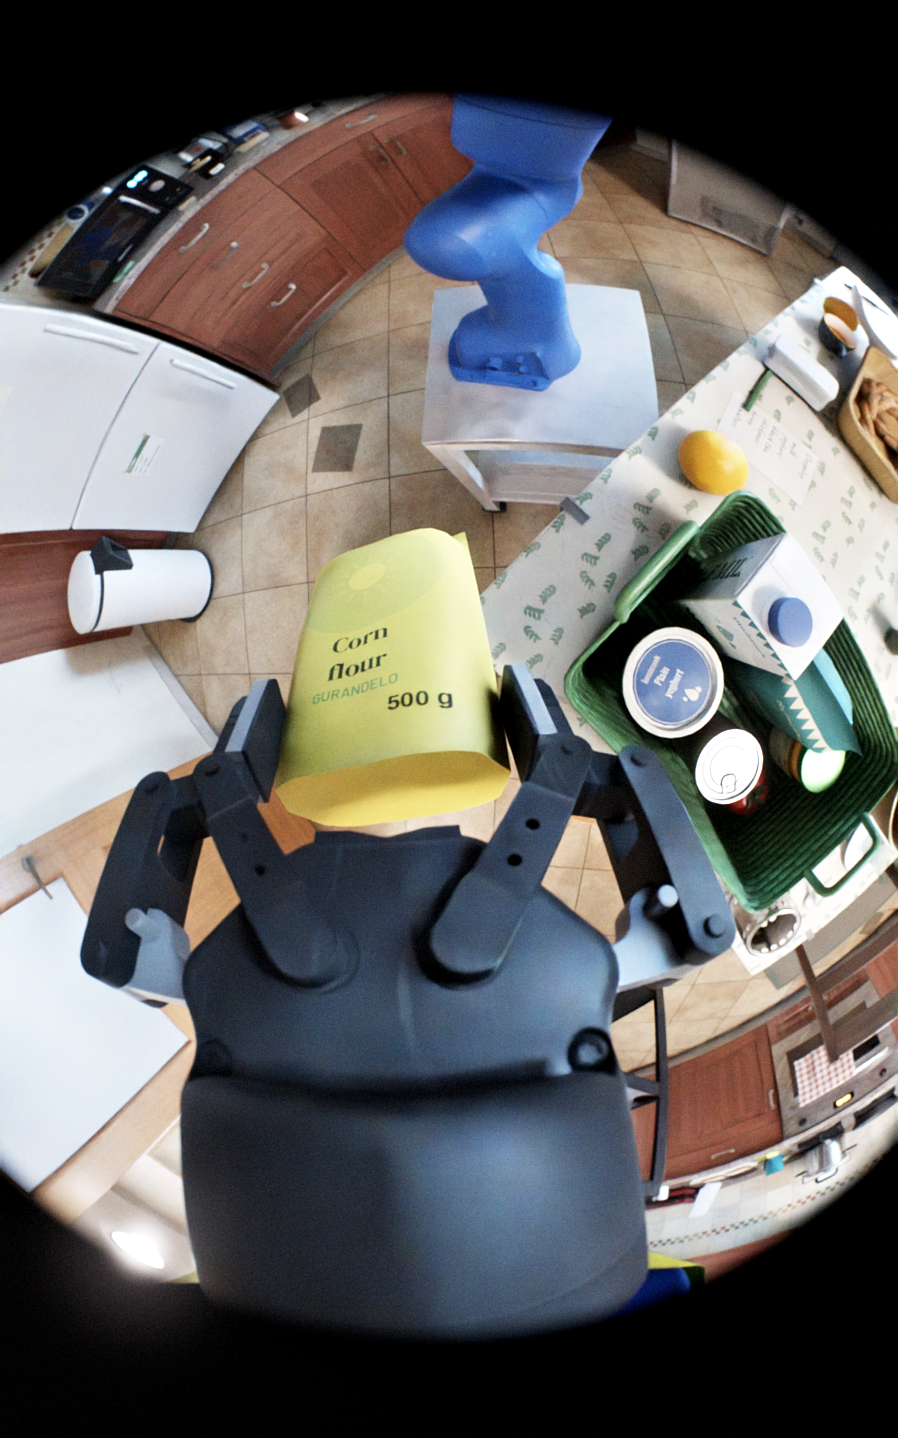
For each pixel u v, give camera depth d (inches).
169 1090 22.37
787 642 6.78
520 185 3.94
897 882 17.17
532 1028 1.98
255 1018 1.98
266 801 4.51
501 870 2.69
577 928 2.53
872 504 9.17
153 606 49.51
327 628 6.07
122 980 2.06
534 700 4.57
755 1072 34.80
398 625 5.57
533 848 2.82
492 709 5.28
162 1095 21.28
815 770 11.32
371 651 5.40
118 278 11.71
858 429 6.82
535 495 34.47
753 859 13.96
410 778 4.99
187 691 67.79
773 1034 38.87
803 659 7.15
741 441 11.65
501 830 2.96
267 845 2.83
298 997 2.14
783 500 11.78
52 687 45.16
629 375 16.48
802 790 13.47
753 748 11.90
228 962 2.27
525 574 17.22
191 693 67.49
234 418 42.69
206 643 63.02
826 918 15.16
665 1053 33.74
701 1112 35.84
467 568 7.20
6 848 27.11
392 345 39.71
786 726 10.96
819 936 39.96
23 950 19.58
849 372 6.26
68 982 22.14
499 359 17.03
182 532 59.16
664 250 20.25
